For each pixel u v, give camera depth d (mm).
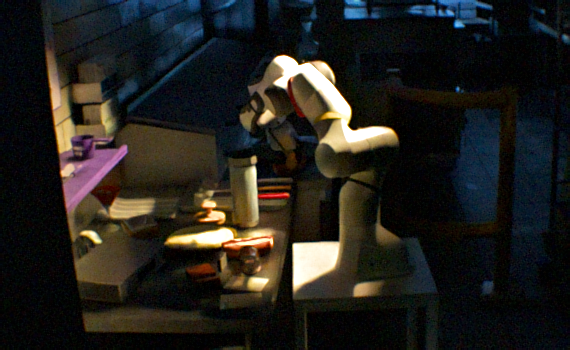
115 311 1934
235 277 2096
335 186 3593
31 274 282
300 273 2141
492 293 3766
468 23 8391
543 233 4297
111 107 2655
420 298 1986
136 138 2896
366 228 2074
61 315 310
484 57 9237
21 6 278
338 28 5525
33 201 287
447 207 5083
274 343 3002
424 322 3612
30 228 283
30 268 281
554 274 3844
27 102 283
